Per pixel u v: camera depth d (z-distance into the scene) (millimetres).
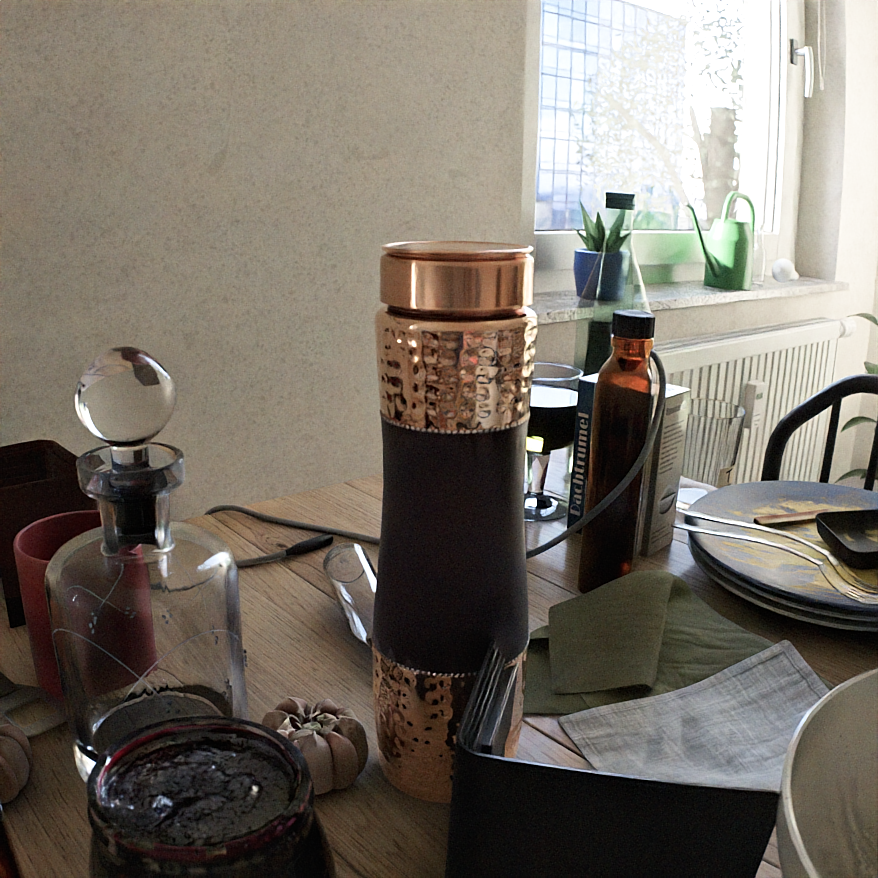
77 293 956
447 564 386
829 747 337
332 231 1158
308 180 1115
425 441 375
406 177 1214
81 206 934
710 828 300
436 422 370
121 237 974
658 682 529
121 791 295
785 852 258
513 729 424
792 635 587
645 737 475
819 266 2219
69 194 921
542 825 318
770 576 615
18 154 871
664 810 303
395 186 1206
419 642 397
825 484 779
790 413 1047
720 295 1737
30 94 860
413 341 364
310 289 1159
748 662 524
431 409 370
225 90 1009
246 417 1142
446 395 366
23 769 402
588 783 307
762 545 679
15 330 919
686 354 1575
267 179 1077
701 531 651
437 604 391
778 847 269
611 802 307
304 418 1202
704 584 670
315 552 719
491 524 387
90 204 940
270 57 1034
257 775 314
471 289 354
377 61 1135
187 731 333
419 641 397
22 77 849
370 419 1277
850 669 538
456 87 1231
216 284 1069
